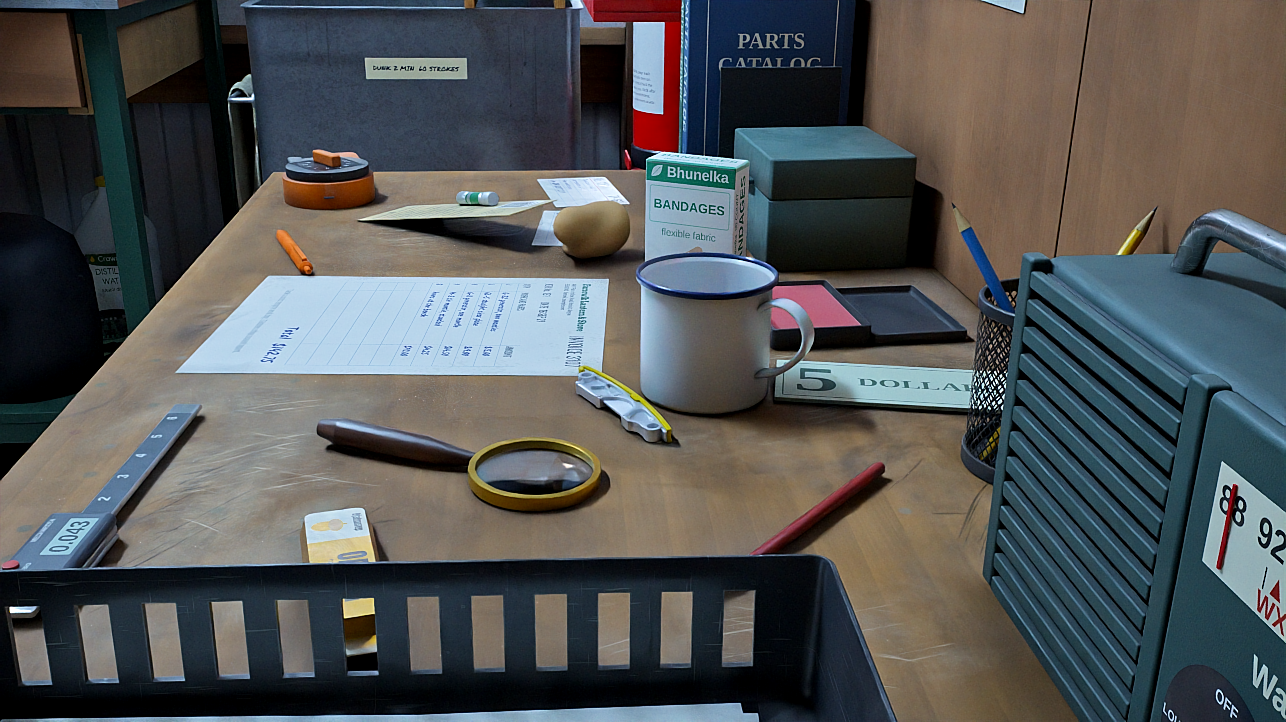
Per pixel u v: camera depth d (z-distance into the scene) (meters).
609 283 1.000
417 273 1.020
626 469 0.679
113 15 1.922
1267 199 0.576
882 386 0.784
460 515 0.628
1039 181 0.829
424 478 0.666
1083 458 0.461
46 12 1.860
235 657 0.511
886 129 1.179
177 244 2.897
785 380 0.792
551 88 2.125
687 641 0.525
